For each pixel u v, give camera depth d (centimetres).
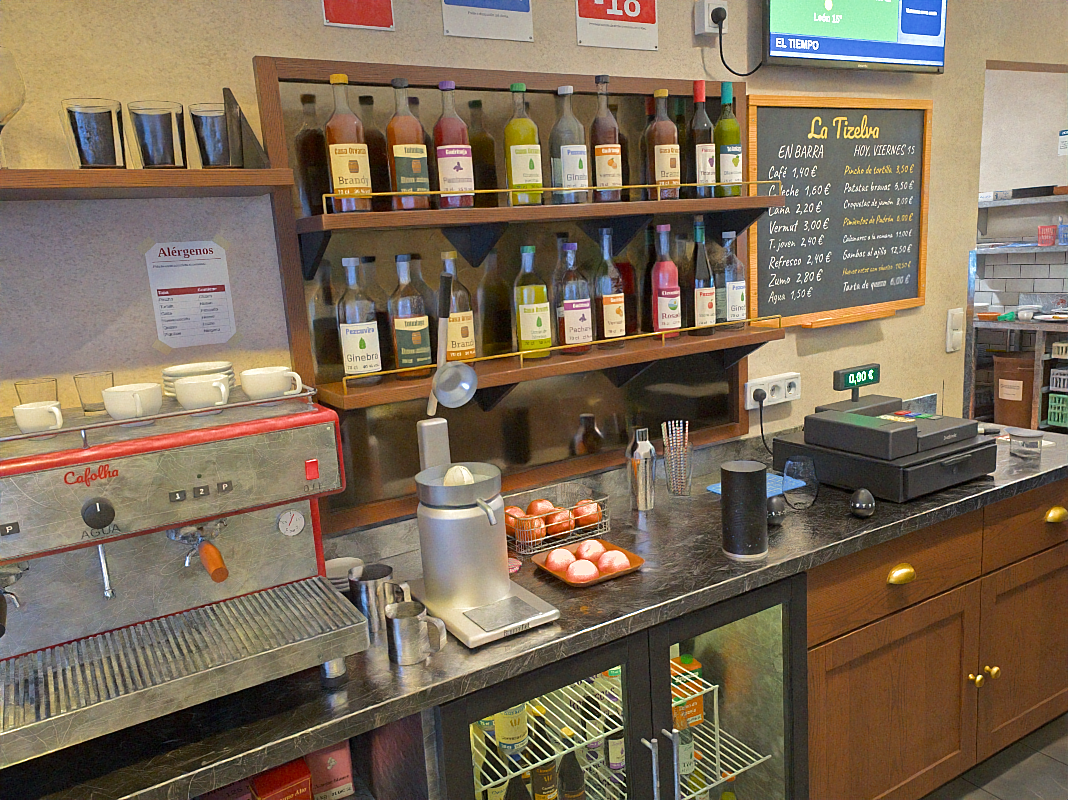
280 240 175.4
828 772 205.5
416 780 152.5
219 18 167.0
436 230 195.6
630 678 164.9
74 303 160.6
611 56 215.5
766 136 245.1
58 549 119.6
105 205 161.0
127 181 139.1
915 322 295.8
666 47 224.1
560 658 154.2
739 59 237.8
